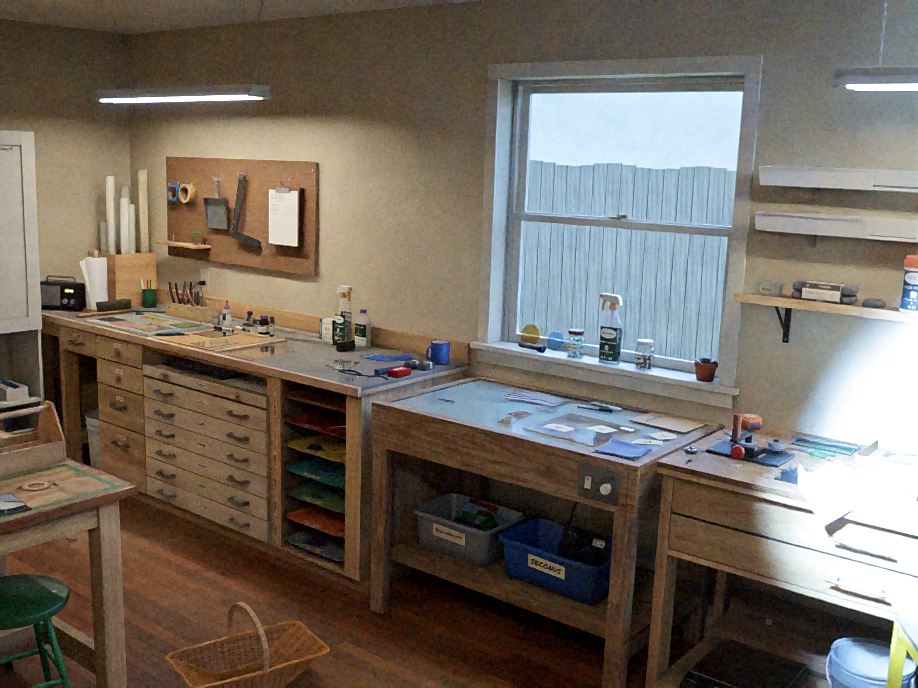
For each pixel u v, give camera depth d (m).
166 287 5.654
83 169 5.493
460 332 4.328
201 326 4.895
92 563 2.961
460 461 3.487
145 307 5.490
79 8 4.575
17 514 2.671
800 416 3.417
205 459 4.477
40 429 3.207
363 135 4.537
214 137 5.211
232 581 4.099
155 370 4.635
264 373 4.099
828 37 3.190
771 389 3.471
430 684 3.347
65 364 5.208
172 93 4.501
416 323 4.483
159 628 3.667
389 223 4.507
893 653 2.427
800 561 2.828
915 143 3.067
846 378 3.300
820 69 3.220
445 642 3.644
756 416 3.437
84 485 2.924
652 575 3.729
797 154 3.305
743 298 3.285
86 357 5.683
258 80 4.938
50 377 5.435
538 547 3.858
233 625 3.715
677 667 3.266
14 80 5.102
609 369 3.832
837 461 2.864
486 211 4.136
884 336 3.204
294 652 3.530
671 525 3.079
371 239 4.591
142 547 4.413
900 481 2.840
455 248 4.284
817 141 3.258
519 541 3.763
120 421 4.885
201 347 4.411
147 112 5.556
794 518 2.823
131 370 4.764
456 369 4.242
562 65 3.815
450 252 4.305
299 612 3.843
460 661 3.509
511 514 3.943
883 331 3.204
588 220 3.971
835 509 2.689
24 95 5.157
